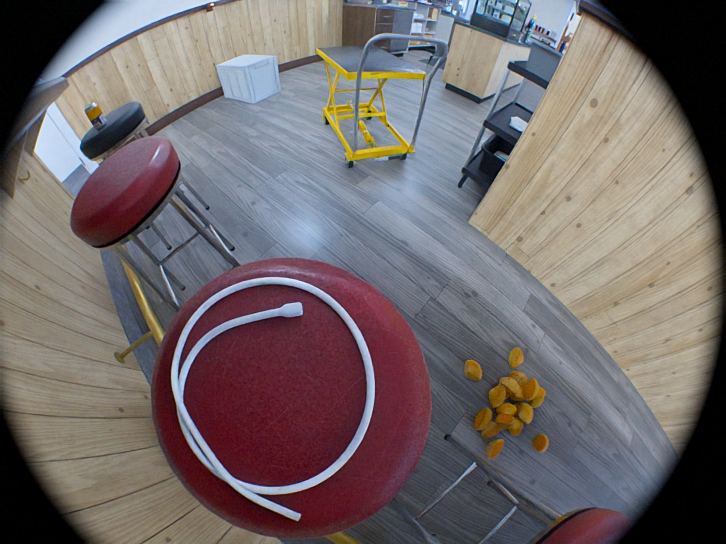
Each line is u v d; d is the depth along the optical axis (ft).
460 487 2.382
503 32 4.430
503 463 2.495
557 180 2.461
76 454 0.736
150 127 5.567
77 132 3.463
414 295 3.605
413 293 3.619
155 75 4.418
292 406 0.712
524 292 3.707
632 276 2.158
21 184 1.201
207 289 0.887
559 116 1.863
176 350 0.730
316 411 0.709
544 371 3.091
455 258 3.930
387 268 3.786
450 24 9.471
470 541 1.952
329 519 0.547
